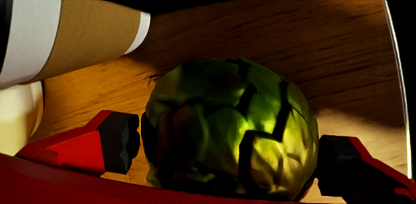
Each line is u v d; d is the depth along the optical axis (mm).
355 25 110
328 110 123
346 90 118
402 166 114
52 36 76
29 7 62
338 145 84
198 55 140
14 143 151
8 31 57
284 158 71
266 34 126
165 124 79
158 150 81
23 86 156
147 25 140
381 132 115
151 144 87
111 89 165
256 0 124
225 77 83
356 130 119
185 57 143
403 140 112
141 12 130
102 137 82
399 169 115
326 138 88
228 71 86
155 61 149
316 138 83
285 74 127
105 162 86
